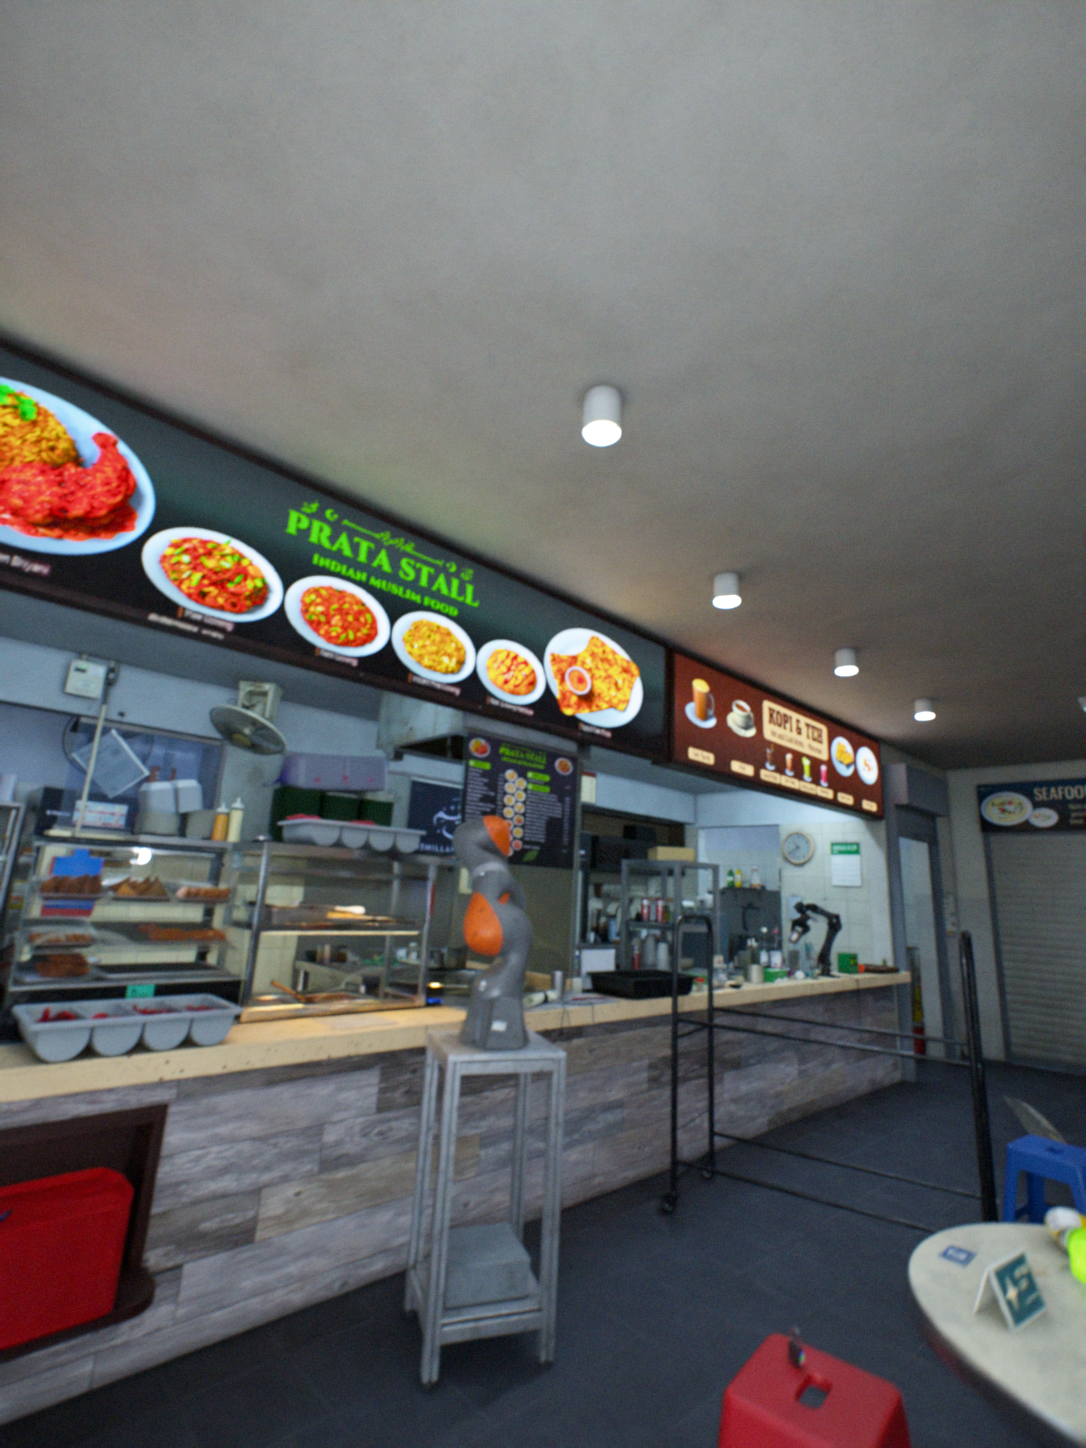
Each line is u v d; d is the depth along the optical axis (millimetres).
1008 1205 2687
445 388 2116
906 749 6538
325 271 1733
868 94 1299
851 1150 3903
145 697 3896
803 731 5181
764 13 1189
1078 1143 4239
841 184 1462
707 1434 1776
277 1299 2159
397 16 1218
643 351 1933
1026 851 6725
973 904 6962
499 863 2528
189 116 1396
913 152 1394
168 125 1415
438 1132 2626
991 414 2109
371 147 1436
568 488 2605
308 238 1646
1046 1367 935
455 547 3052
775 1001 4413
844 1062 4938
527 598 3330
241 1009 2064
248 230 1634
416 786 5064
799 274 1674
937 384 2000
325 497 2644
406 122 1386
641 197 1509
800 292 1723
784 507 2657
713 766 4264
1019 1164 2697
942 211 1507
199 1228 2040
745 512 2705
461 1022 2601
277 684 4090
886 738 6158
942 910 6515
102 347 2024
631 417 2202
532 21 1216
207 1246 2048
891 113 1328
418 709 3500
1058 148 1374
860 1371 1358
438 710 3362
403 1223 2479
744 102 1321
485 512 2800
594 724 3542
